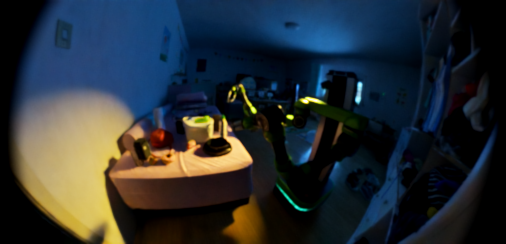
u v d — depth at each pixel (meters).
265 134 0.408
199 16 1.570
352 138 0.466
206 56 4.195
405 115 1.233
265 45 3.721
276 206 0.905
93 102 0.200
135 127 0.573
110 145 0.356
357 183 1.034
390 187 0.417
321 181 0.834
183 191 0.499
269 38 2.993
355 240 0.368
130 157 0.458
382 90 1.845
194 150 0.687
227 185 0.603
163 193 0.449
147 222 0.471
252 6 1.370
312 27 1.759
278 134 0.389
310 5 1.030
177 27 1.471
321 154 0.848
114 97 0.390
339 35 1.630
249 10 1.517
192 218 0.679
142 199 0.395
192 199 0.542
